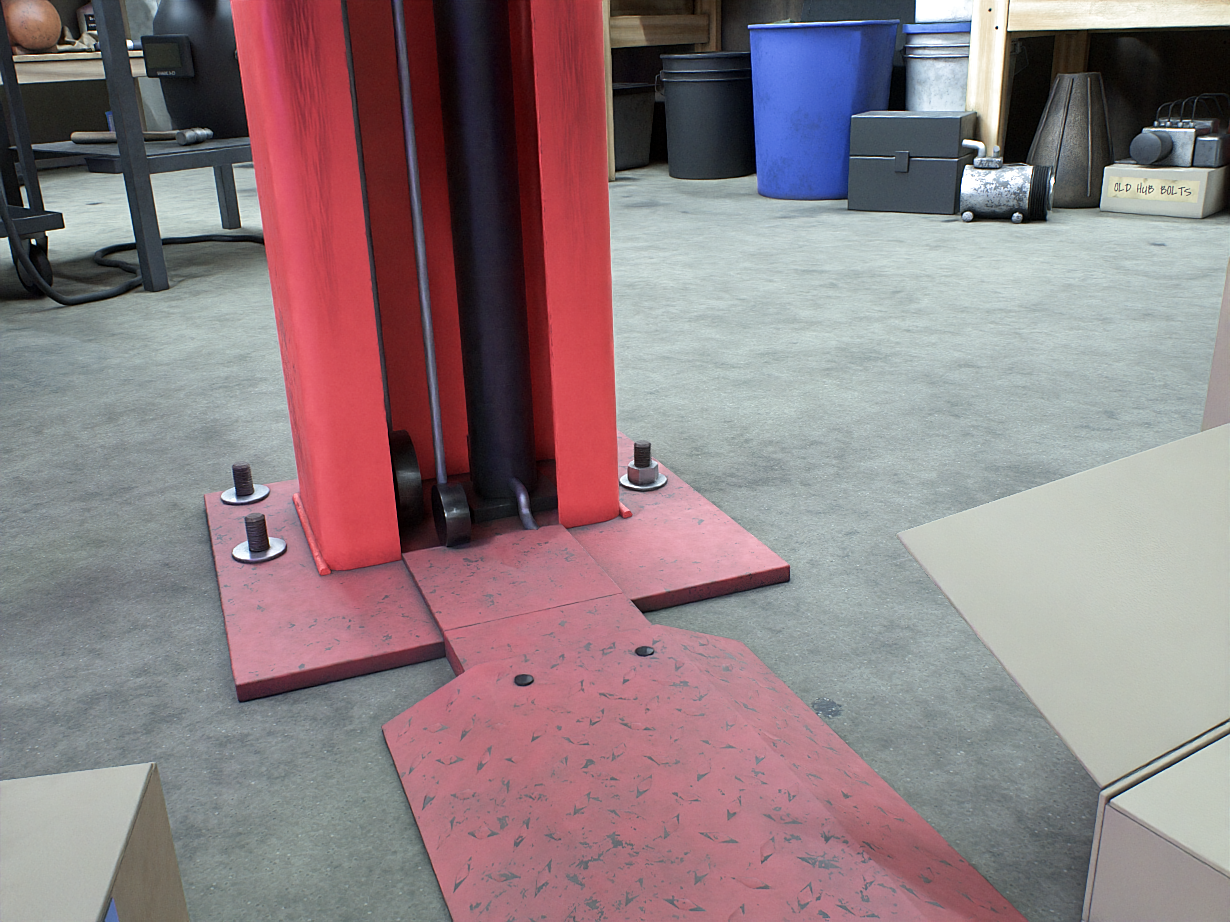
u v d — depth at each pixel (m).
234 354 1.764
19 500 1.224
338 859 0.672
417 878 0.655
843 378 1.538
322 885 0.652
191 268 2.448
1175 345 1.633
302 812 0.714
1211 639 0.667
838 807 0.652
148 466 1.309
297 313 0.919
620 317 1.904
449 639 0.864
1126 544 0.707
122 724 0.813
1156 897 0.557
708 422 1.387
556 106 0.934
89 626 0.952
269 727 0.803
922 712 0.794
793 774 0.676
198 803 0.726
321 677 0.851
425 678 0.858
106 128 4.670
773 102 3.021
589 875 0.602
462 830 0.672
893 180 2.807
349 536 0.989
